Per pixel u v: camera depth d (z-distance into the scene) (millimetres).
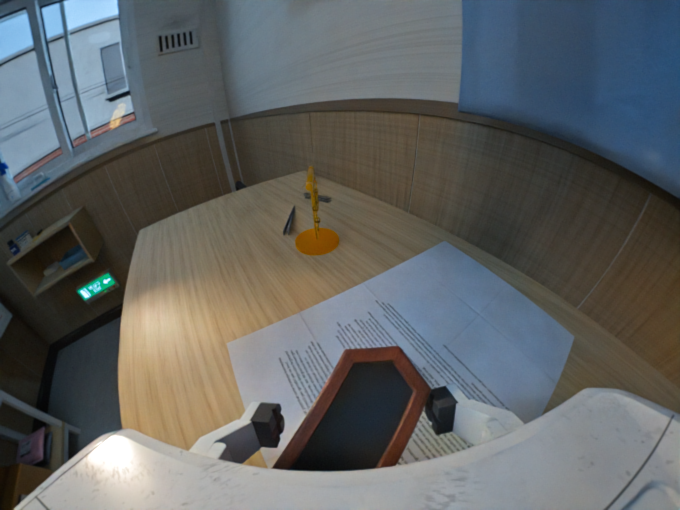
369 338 174
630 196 83
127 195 833
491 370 135
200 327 184
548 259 187
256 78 575
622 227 98
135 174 818
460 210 271
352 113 349
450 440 101
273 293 220
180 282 236
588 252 140
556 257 177
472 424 61
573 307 163
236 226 339
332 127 409
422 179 302
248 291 223
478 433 58
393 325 182
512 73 84
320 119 426
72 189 591
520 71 79
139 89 650
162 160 885
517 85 86
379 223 323
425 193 309
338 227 318
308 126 473
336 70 324
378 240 287
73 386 575
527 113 92
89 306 855
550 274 189
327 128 423
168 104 759
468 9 78
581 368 108
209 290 224
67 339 760
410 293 210
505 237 229
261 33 431
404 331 176
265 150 753
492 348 151
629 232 92
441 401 74
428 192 304
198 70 753
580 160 119
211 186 1141
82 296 779
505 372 131
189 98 811
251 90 643
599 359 106
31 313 524
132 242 953
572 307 163
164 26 500
